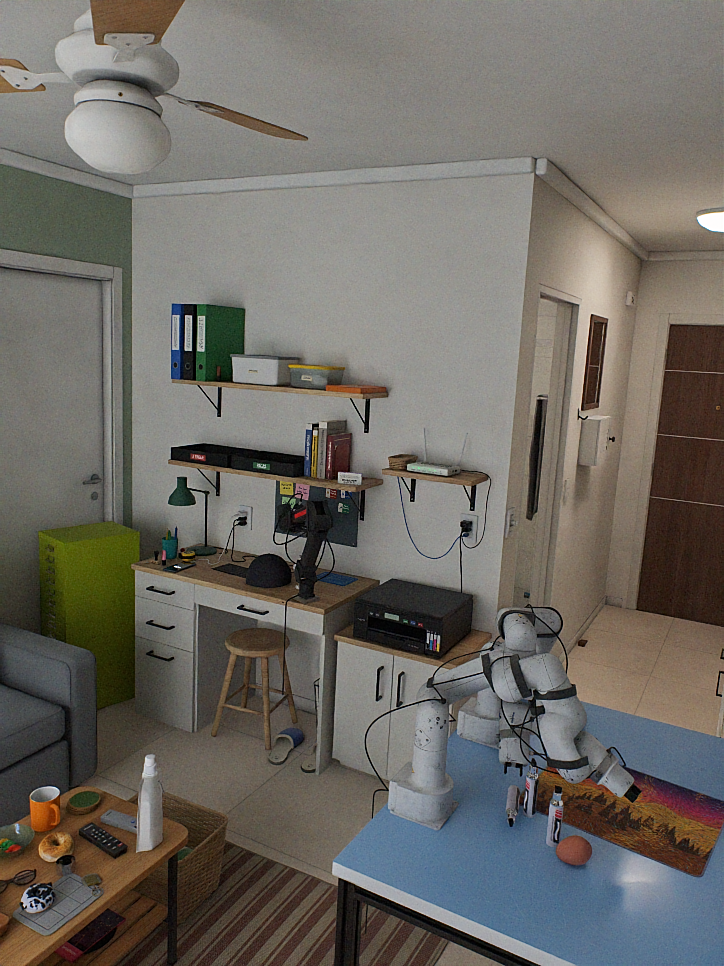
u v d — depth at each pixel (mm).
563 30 1788
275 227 3536
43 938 1760
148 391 4037
